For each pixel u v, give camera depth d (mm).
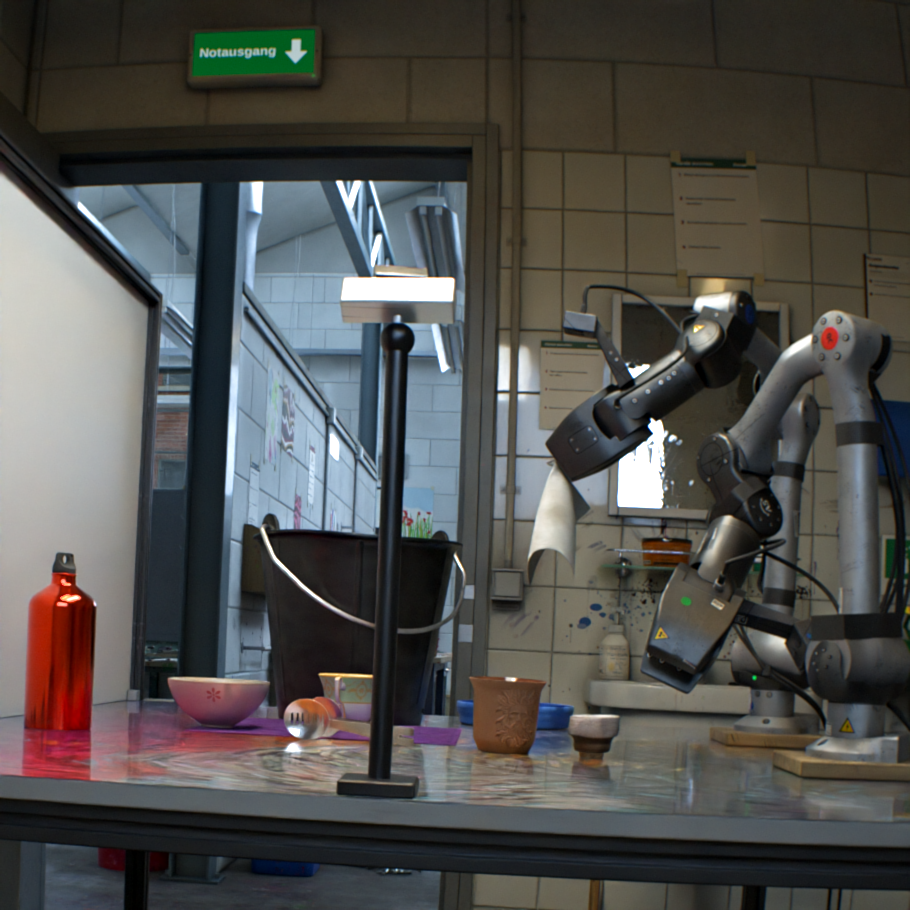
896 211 2960
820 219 2995
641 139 3067
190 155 3292
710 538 1514
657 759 1519
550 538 1722
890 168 2960
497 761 1417
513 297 3106
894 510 1400
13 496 1747
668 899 3081
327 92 3197
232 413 4996
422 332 12290
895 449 2798
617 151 3081
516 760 1439
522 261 3122
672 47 3048
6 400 1700
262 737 1622
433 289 1052
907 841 967
